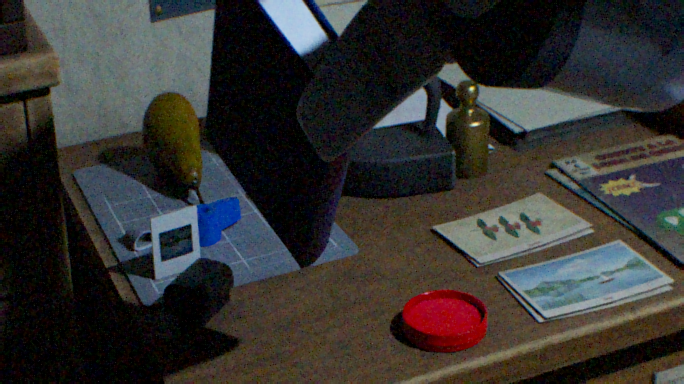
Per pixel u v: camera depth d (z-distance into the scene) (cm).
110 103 158.9
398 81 73.9
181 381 108.2
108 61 157.0
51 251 97.1
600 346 112.6
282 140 95.0
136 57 158.3
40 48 92.7
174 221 123.1
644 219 127.4
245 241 130.2
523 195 136.1
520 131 146.2
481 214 131.9
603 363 116.2
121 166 150.0
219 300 117.4
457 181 140.4
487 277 120.6
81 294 162.2
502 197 136.0
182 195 141.4
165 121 142.0
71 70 155.6
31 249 96.5
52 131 94.1
